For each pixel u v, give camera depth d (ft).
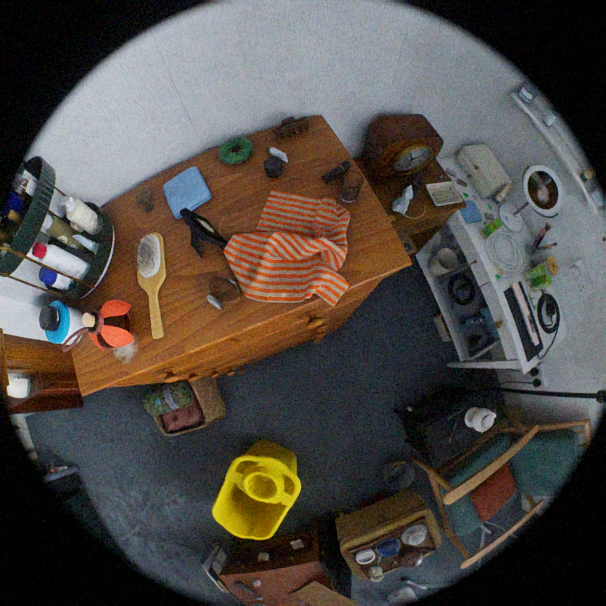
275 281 1.709
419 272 5.596
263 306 1.685
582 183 1.654
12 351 1.430
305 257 1.690
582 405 2.595
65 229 1.462
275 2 0.881
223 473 4.851
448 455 3.430
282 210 1.801
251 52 1.239
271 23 1.044
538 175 2.278
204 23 0.885
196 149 1.934
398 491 4.704
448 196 2.685
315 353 5.319
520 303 2.829
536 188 2.398
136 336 1.660
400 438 4.950
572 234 2.329
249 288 1.678
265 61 1.353
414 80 1.836
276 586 2.889
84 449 4.848
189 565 4.238
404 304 5.471
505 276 2.970
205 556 4.340
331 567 3.070
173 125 1.584
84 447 4.860
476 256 3.224
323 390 5.180
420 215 2.657
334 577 3.140
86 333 1.667
